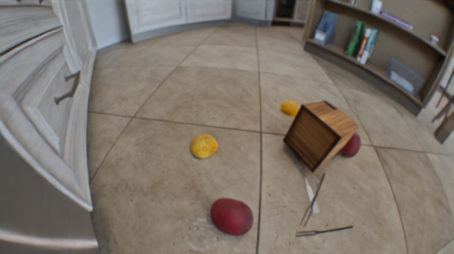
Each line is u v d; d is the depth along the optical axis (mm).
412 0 388
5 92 72
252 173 396
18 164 79
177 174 387
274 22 2071
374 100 711
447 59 300
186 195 349
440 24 290
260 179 386
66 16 324
